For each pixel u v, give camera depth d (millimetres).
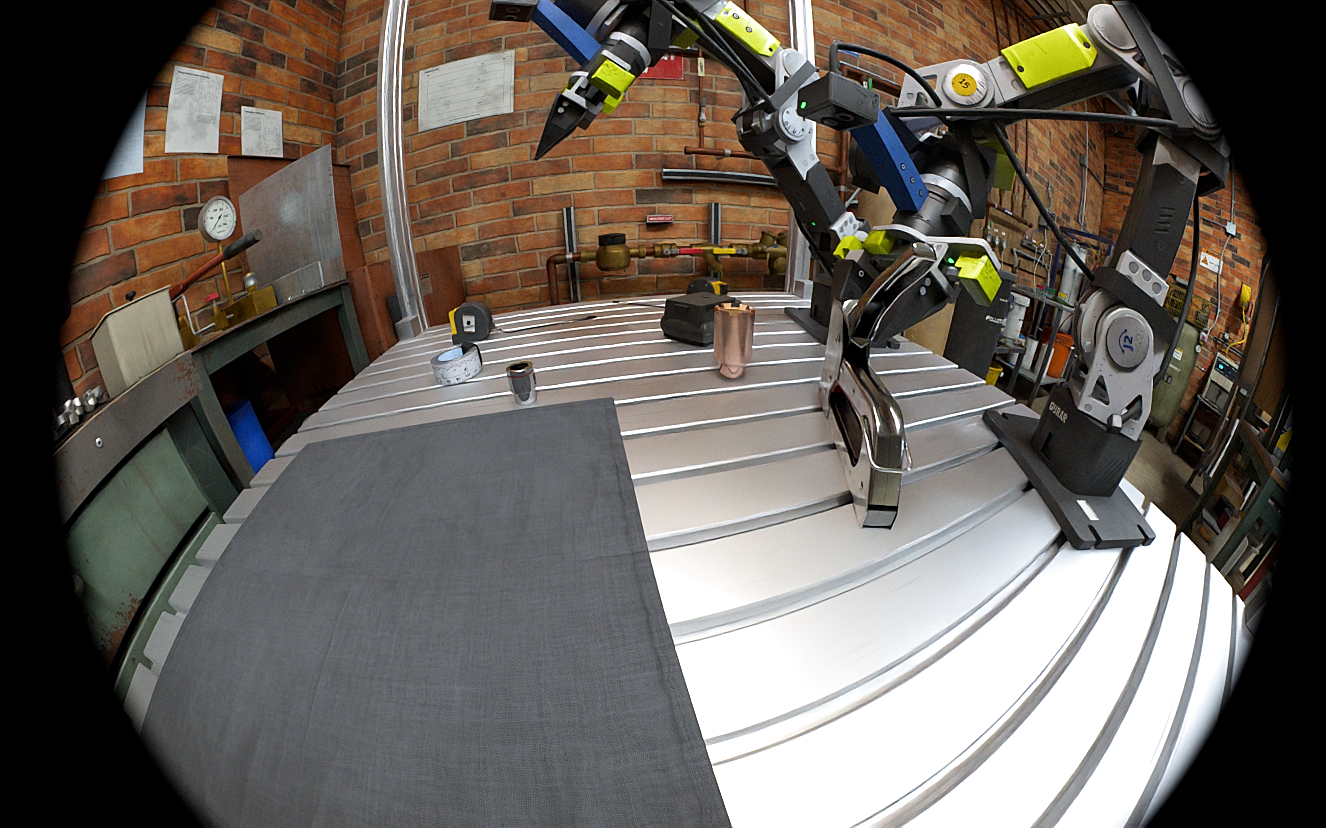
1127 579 91
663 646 125
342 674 89
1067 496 156
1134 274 88
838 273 275
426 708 89
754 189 1337
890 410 175
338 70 585
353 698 82
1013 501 177
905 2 774
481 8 664
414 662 105
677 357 394
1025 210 1521
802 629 129
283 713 60
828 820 61
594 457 236
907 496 193
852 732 87
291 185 398
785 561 161
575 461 232
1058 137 1193
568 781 77
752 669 116
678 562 164
